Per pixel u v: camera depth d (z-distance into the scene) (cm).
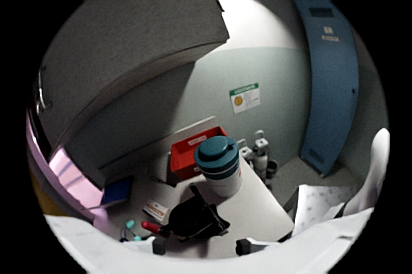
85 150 42.6
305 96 76.4
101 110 38.9
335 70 33.7
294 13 32.3
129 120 47.0
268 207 23.7
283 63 55.1
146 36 12.0
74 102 11.1
